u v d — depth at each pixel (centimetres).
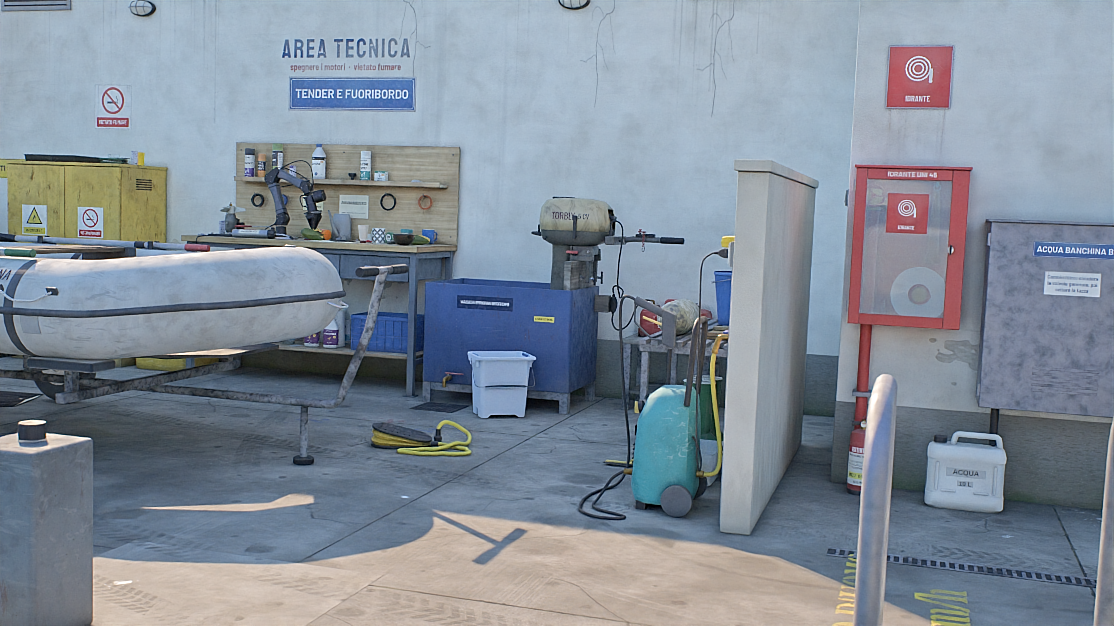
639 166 696.9
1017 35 468.1
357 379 749.1
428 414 631.8
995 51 471.0
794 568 376.3
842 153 661.2
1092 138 462.8
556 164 712.3
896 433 493.9
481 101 723.7
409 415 626.6
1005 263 452.2
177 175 793.4
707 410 541.1
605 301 683.7
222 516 412.3
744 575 366.5
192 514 413.4
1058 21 463.2
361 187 749.8
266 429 573.0
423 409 644.6
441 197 733.7
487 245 729.9
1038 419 476.6
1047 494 477.8
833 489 490.3
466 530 406.2
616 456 540.6
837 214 664.6
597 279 710.1
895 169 465.5
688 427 435.9
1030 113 468.9
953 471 461.6
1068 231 444.6
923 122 481.3
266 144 768.0
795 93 666.4
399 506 435.3
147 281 447.2
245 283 459.2
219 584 339.0
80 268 450.2
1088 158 463.8
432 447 535.9
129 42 796.6
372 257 690.8
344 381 490.3
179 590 332.5
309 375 758.6
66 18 810.4
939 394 487.7
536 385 651.7
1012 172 472.6
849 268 494.8
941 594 355.4
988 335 456.1
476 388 632.2
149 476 467.3
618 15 693.7
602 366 713.1
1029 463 478.9
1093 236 442.1
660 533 411.9
